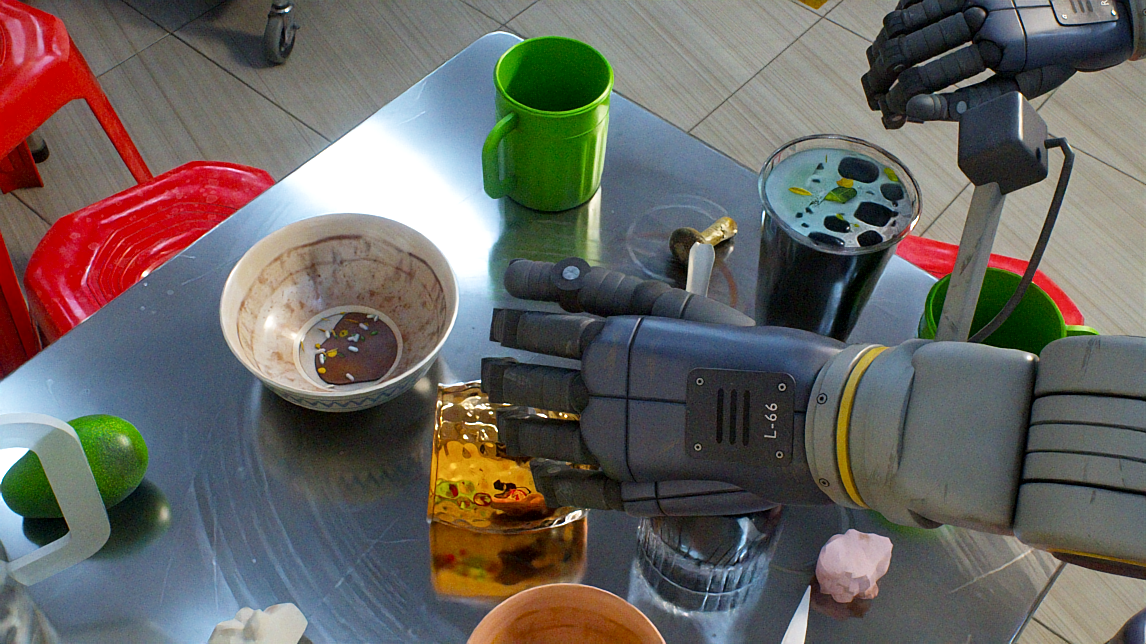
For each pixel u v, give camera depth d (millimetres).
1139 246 1985
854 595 757
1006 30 742
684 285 923
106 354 868
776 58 2227
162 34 2211
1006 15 746
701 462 482
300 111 2105
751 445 471
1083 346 398
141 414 839
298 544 785
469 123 1018
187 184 1380
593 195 975
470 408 740
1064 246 1979
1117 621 1594
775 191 785
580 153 918
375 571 775
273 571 773
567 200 954
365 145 999
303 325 874
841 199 781
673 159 1001
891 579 784
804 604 767
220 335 881
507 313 533
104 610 754
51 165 2010
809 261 767
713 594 774
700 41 2249
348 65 2178
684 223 960
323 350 863
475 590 770
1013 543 802
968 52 748
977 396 423
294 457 823
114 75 2142
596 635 728
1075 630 1585
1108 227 2007
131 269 1306
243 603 760
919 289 928
